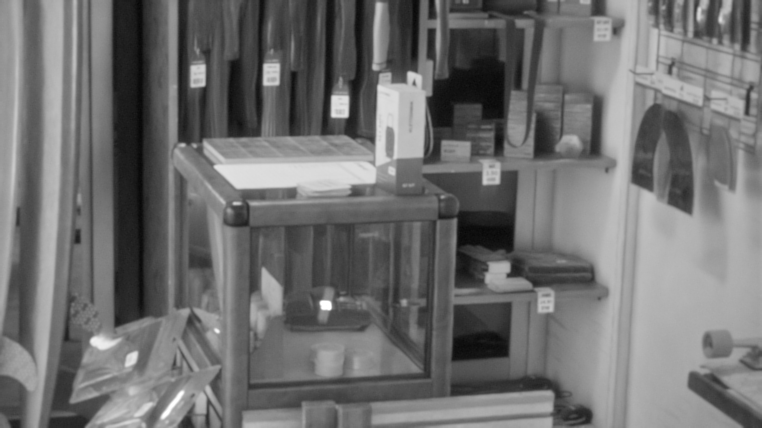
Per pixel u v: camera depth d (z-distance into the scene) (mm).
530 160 4899
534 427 3166
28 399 4643
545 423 3170
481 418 3146
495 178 4852
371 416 3002
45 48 4476
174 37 4510
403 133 3026
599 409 5137
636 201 4944
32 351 4605
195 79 4447
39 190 4540
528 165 4874
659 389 4859
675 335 4748
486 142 4934
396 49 4626
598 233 5097
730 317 4434
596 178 5097
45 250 4498
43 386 4545
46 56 4469
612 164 4947
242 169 3230
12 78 4401
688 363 4677
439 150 5012
